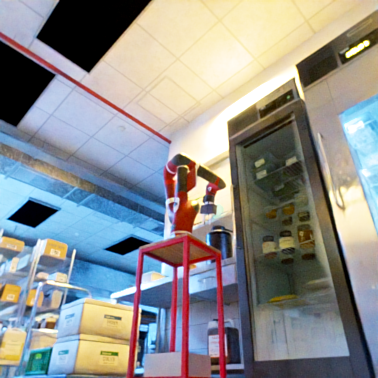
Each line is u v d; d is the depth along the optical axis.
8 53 3.366
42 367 2.139
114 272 8.865
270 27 3.155
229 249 2.306
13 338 3.394
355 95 1.693
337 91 1.788
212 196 2.530
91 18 3.039
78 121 4.291
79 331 1.981
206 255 1.958
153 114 4.163
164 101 3.980
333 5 2.968
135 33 3.220
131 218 5.990
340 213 1.504
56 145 4.720
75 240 7.753
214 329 2.057
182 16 3.069
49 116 4.216
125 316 2.232
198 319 2.870
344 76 1.793
